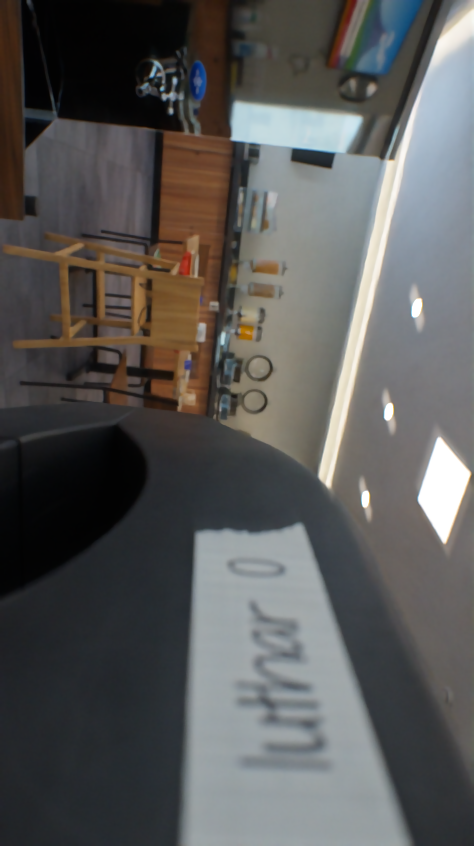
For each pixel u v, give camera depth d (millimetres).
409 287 4778
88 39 765
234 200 5263
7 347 2323
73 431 74
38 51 784
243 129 858
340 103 810
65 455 73
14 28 467
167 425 86
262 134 863
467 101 3951
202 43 756
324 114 826
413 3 693
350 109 816
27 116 868
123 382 2919
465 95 4002
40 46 778
